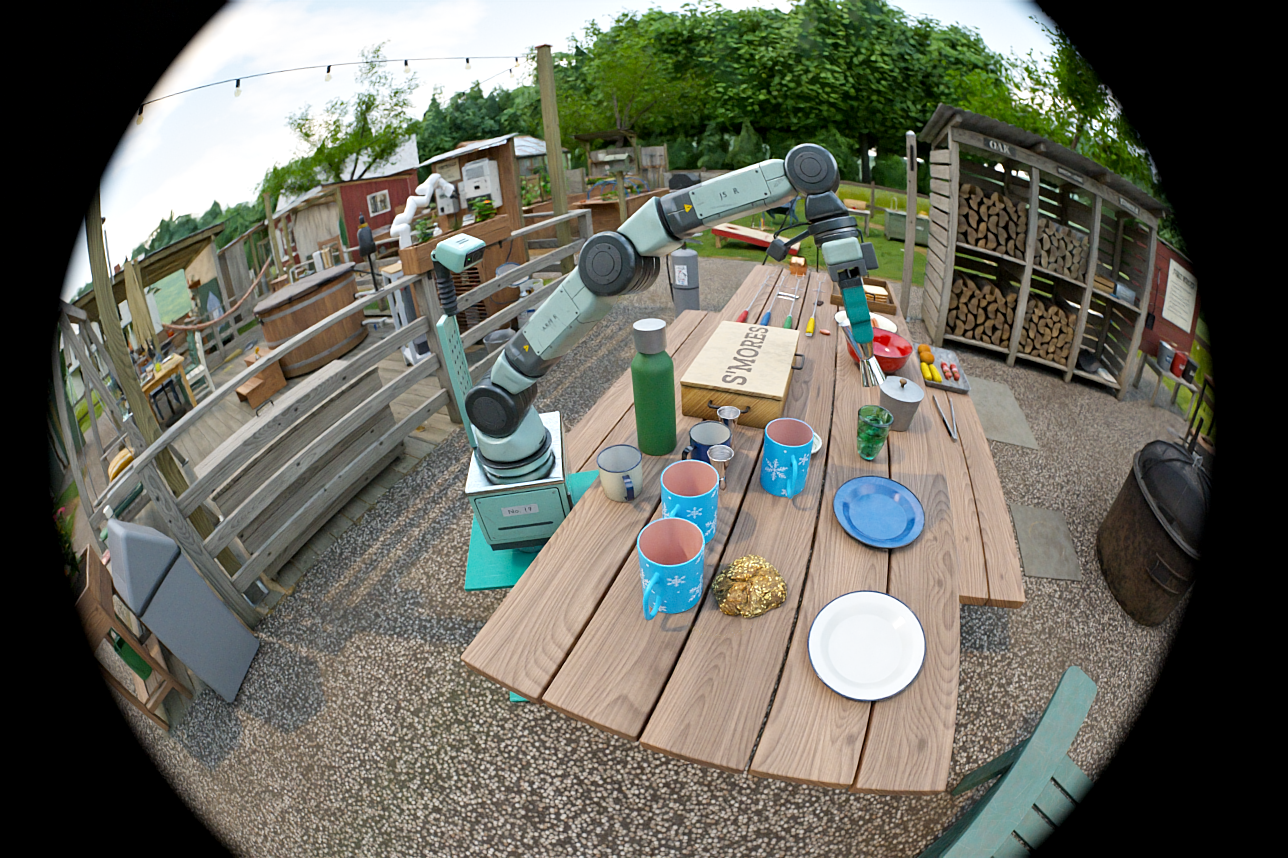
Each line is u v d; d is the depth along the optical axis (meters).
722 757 0.453
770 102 27.013
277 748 0.878
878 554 0.698
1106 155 4.075
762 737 0.470
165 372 2.911
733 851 0.740
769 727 0.480
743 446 1.000
